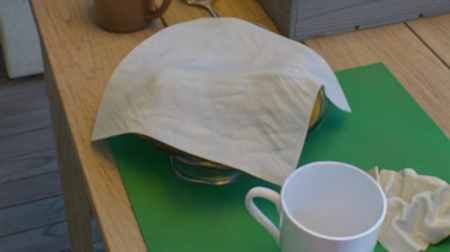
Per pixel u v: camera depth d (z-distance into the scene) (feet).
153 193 2.350
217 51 2.731
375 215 2.007
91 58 2.905
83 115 2.633
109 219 2.261
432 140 2.658
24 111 6.758
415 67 3.025
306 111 2.255
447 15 3.371
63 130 4.561
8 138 6.450
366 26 3.215
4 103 6.815
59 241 5.599
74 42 2.982
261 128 2.295
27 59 6.840
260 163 2.264
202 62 2.628
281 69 2.321
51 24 3.071
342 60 3.025
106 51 2.950
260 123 2.298
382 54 3.081
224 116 2.308
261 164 2.263
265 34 2.801
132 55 2.636
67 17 3.122
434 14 3.346
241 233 2.247
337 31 3.161
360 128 2.680
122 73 2.545
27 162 6.237
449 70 3.032
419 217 2.294
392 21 3.262
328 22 3.109
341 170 2.053
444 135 2.685
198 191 2.372
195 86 2.346
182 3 3.278
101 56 2.921
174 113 2.308
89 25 3.086
